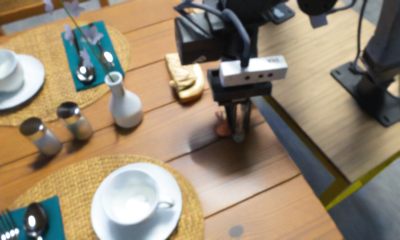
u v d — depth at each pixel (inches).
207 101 25.49
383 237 47.02
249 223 20.14
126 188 20.30
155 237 18.98
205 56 17.60
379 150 25.51
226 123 22.82
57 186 21.57
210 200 21.02
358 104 28.03
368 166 24.78
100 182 21.71
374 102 27.63
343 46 31.97
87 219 20.32
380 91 26.51
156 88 26.34
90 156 23.02
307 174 52.77
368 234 47.31
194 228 19.82
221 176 21.93
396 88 28.90
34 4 40.91
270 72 16.41
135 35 29.91
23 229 19.78
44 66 27.69
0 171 22.54
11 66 26.30
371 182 51.74
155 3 32.45
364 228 47.79
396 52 22.08
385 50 22.01
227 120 22.83
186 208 20.53
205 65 27.62
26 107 25.38
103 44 28.64
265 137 23.54
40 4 41.09
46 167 22.62
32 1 40.59
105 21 31.11
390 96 26.32
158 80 26.81
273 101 29.01
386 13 20.12
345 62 30.78
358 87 27.85
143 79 26.91
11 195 21.54
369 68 24.42
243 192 21.27
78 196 21.15
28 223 19.72
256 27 16.73
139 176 19.80
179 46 17.50
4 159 23.05
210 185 21.59
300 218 20.23
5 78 23.75
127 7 32.20
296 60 31.08
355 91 28.10
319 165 53.60
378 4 76.10
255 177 21.83
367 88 26.83
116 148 23.33
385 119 26.65
